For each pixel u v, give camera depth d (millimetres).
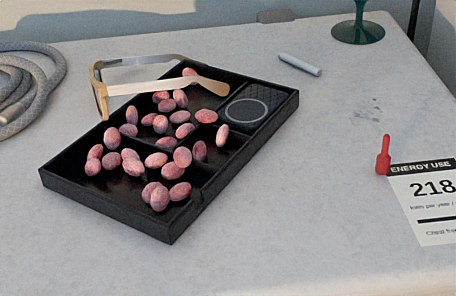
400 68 715
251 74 726
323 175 562
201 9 927
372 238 492
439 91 667
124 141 607
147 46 807
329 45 775
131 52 796
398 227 500
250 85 659
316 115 645
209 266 479
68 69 768
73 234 519
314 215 518
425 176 550
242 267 475
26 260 497
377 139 602
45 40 935
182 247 498
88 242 510
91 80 605
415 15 868
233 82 690
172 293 459
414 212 513
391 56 740
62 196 562
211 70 699
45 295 465
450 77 868
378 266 467
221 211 530
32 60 796
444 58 882
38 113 670
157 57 723
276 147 602
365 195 535
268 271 470
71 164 587
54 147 628
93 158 563
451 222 500
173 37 825
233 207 534
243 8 932
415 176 551
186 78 602
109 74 750
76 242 511
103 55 794
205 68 703
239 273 470
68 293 465
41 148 628
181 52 786
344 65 729
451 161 565
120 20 926
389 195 533
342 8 948
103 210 530
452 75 860
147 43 815
